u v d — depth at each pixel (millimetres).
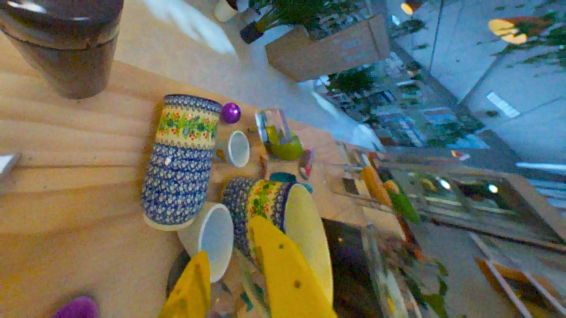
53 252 103
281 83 2809
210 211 133
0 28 57
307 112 3054
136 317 113
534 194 1073
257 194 159
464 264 787
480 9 4823
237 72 1924
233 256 177
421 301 507
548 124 5118
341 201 436
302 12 1710
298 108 2812
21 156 111
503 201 1730
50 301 94
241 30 2550
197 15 1900
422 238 1025
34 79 134
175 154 127
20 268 93
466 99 8613
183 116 144
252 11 2793
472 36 5707
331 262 149
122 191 139
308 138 482
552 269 791
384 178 1128
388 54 2388
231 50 2083
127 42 1085
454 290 623
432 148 9502
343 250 148
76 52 73
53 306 94
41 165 115
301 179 348
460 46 6567
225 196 185
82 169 129
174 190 115
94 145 140
